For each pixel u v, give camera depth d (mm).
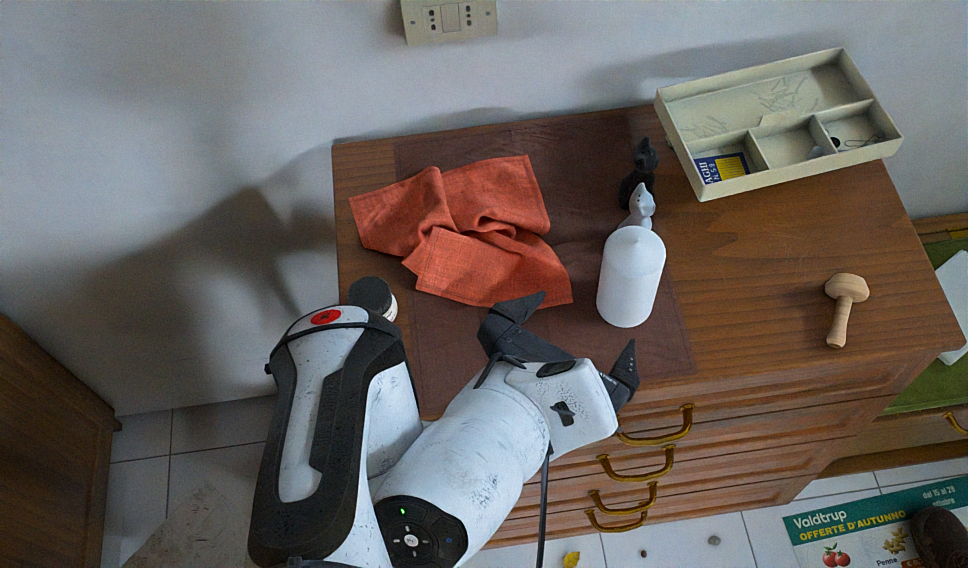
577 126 1196
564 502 1444
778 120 1067
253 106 1127
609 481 1371
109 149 1159
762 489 1562
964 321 1424
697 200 1130
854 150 1039
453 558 564
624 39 1117
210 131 1157
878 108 1080
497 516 585
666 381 1001
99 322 1549
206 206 1298
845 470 1758
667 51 1148
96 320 1541
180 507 1006
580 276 1075
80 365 1680
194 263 1427
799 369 1012
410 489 556
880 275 1065
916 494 1773
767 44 1163
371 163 1176
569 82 1173
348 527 461
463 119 1208
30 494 1448
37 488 1473
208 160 1207
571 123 1198
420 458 580
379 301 1012
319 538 449
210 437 1880
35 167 1169
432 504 552
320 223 1379
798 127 1092
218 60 1049
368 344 595
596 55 1135
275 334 1683
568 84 1176
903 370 1097
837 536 1735
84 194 1233
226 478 1832
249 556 461
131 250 1369
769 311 1044
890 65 1238
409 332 1043
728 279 1068
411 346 1034
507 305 801
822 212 1115
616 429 707
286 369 583
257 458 1853
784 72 1138
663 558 1723
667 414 1126
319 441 507
